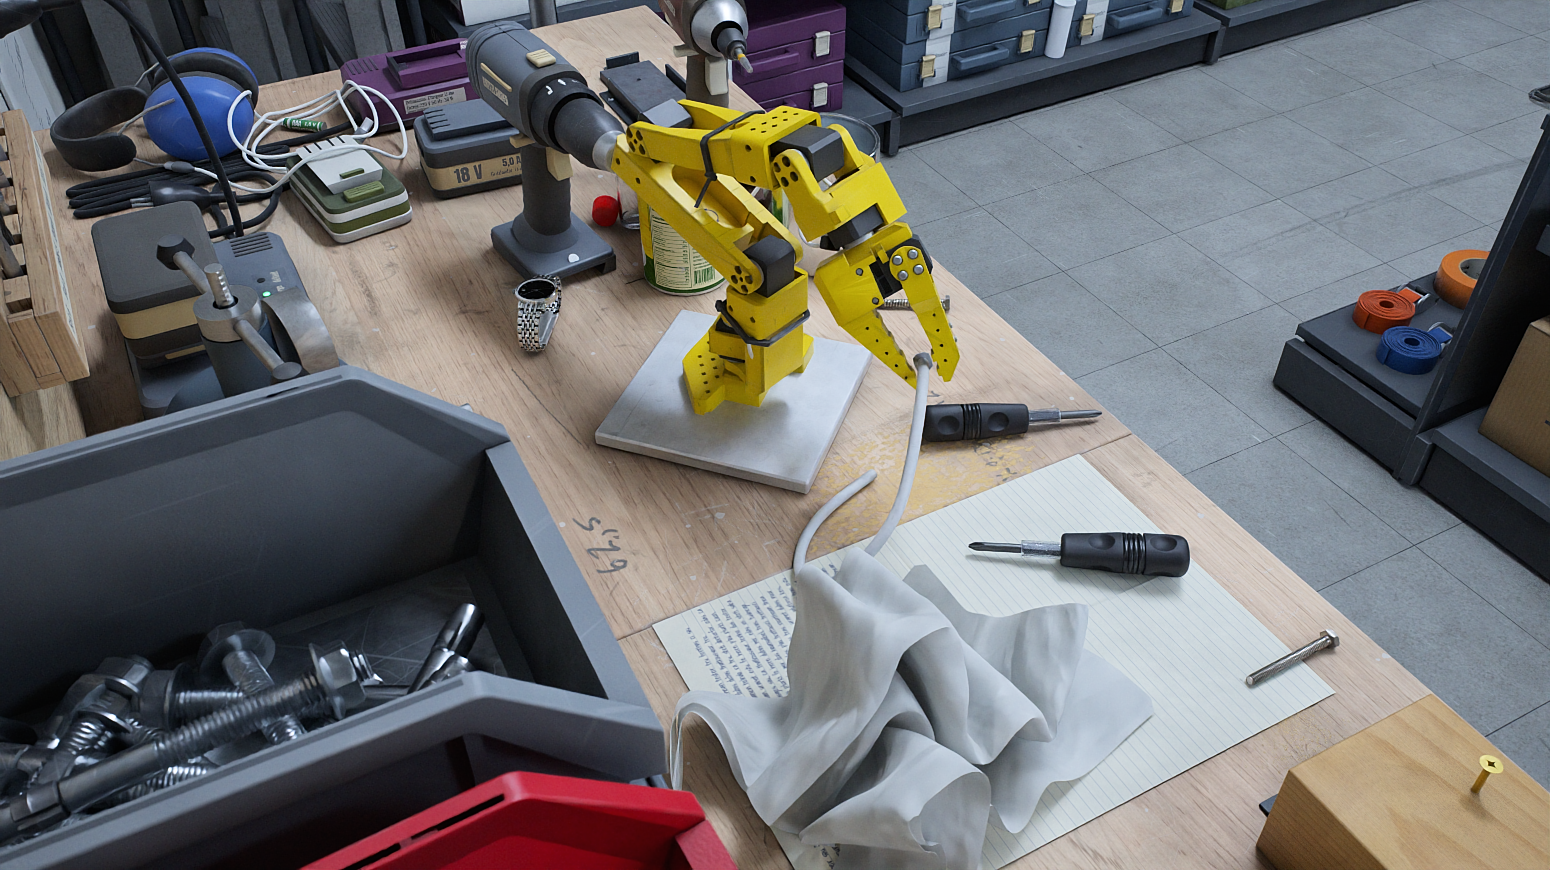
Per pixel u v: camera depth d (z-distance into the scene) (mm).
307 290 1075
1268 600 800
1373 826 602
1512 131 3063
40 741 280
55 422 798
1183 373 2377
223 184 1046
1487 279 1882
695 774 707
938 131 3068
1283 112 3159
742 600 803
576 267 1066
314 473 295
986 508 863
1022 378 973
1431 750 633
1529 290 1965
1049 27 3089
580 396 963
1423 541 2042
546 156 1008
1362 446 2193
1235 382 2355
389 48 2357
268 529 298
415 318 1042
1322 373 2221
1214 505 865
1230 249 2695
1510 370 1956
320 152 1147
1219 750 714
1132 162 2983
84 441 269
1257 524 2074
